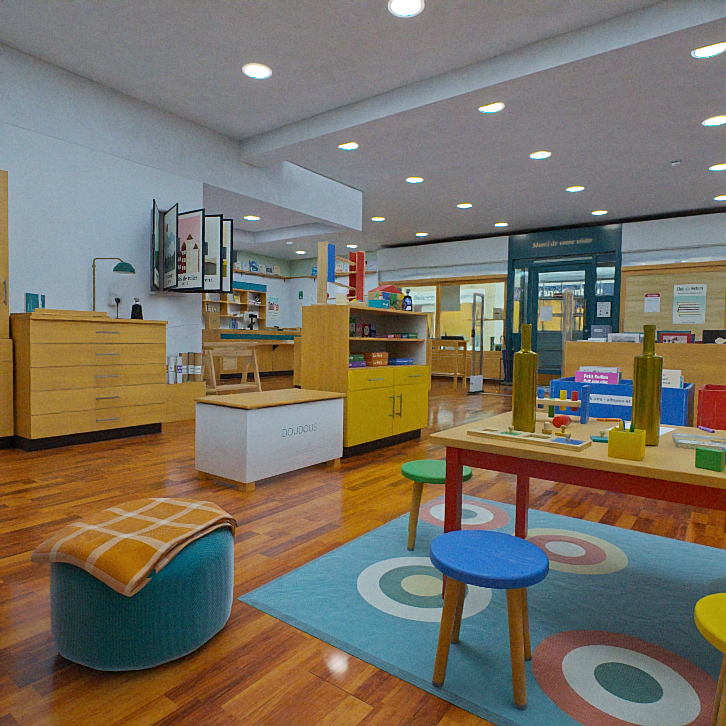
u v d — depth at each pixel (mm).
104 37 3512
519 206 7720
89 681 1137
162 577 1154
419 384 3944
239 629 1355
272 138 5044
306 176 6182
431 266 10368
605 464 1201
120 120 4318
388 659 1230
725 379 4082
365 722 1032
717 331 4091
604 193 6958
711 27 2949
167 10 3209
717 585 1636
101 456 3246
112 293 4327
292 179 5993
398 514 2276
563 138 5114
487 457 1430
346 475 2911
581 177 6307
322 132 4653
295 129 4854
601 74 3501
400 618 1413
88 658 1131
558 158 5673
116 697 1088
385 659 1229
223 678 1158
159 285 4660
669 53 3227
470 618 1419
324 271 3395
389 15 3222
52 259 3936
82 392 3537
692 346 4212
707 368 4153
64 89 3952
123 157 4353
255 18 3277
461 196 7250
